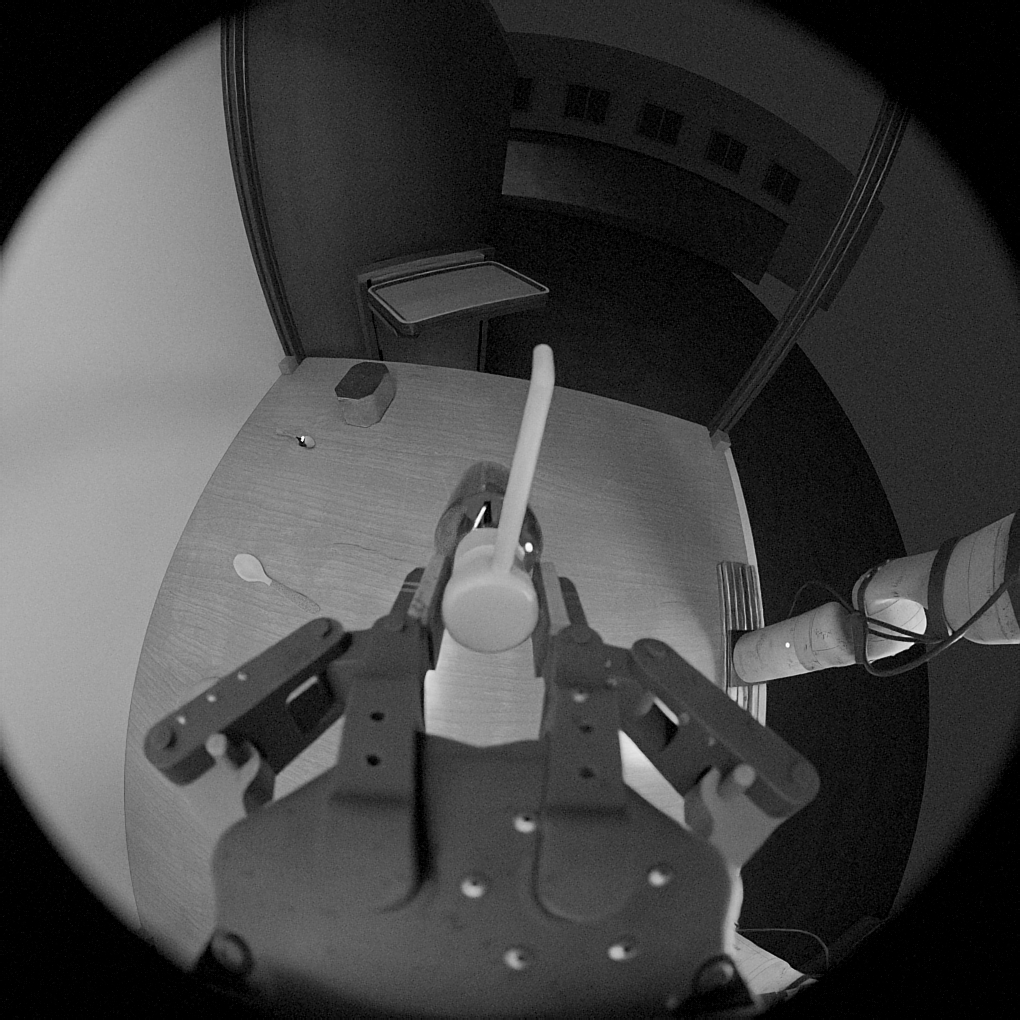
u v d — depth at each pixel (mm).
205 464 526
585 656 71
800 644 311
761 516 1644
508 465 637
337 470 593
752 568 543
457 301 873
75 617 192
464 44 624
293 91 249
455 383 742
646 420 751
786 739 987
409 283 941
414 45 401
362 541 529
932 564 114
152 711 291
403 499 577
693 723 53
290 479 571
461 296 894
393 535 541
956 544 91
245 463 578
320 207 661
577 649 74
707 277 4212
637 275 3396
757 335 3180
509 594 90
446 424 674
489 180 2583
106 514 276
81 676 176
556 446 674
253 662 55
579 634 77
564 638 77
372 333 1082
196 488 509
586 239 4078
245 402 616
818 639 282
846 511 1808
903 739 803
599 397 771
